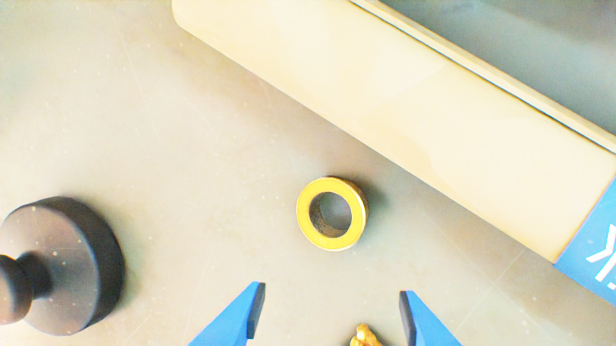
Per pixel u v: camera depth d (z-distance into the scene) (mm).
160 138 377
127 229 399
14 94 414
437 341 181
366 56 274
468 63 269
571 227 253
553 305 309
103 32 379
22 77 409
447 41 281
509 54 296
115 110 386
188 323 394
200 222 377
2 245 407
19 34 403
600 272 254
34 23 397
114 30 376
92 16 380
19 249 398
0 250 409
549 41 289
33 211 393
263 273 367
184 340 397
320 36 279
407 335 199
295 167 348
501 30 296
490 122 261
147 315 405
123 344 417
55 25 392
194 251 383
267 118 349
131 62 376
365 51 275
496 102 263
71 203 400
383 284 340
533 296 312
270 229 360
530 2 289
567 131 258
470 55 277
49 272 388
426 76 269
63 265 388
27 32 401
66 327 400
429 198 323
